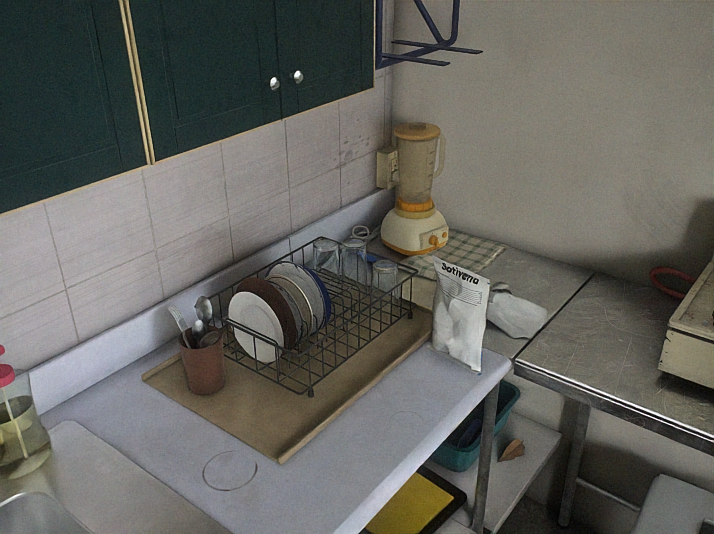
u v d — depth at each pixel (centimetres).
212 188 154.7
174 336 156.3
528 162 182.2
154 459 123.4
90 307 138.0
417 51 154.5
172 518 111.4
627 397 136.5
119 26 90.0
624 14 153.8
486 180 192.3
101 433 129.5
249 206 166.2
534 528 219.5
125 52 91.8
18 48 80.8
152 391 140.2
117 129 94.1
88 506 113.8
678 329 135.4
